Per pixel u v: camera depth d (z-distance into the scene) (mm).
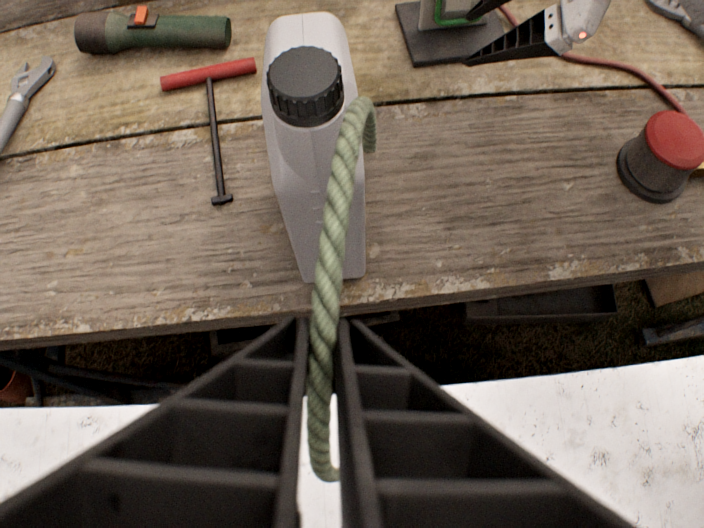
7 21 672
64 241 538
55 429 505
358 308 522
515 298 1187
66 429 505
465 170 557
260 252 528
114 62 628
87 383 914
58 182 565
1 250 536
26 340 507
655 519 461
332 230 95
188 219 543
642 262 515
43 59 624
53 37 652
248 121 587
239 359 78
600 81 600
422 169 558
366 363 95
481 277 513
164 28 595
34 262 530
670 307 1173
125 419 509
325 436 104
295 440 56
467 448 65
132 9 663
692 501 465
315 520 473
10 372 1144
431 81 602
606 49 620
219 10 654
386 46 623
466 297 529
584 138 570
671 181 509
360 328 98
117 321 504
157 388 1103
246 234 535
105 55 633
